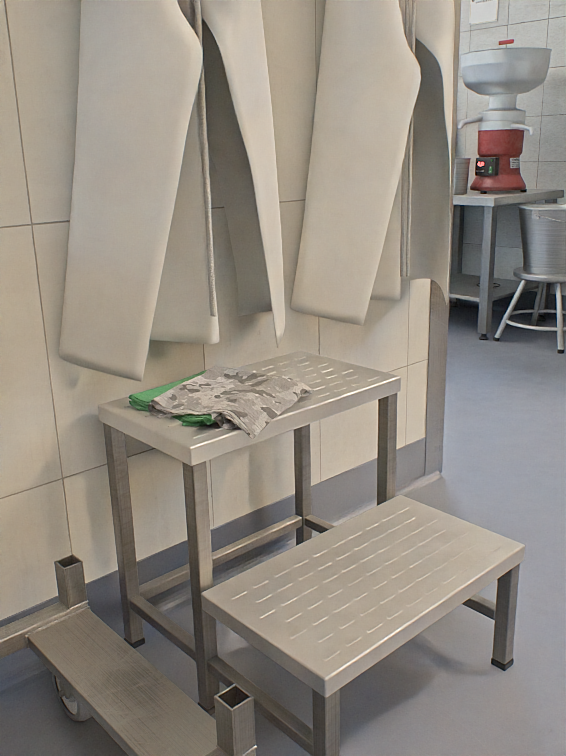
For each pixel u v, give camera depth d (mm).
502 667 1202
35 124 1051
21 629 1082
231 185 1292
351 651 921
